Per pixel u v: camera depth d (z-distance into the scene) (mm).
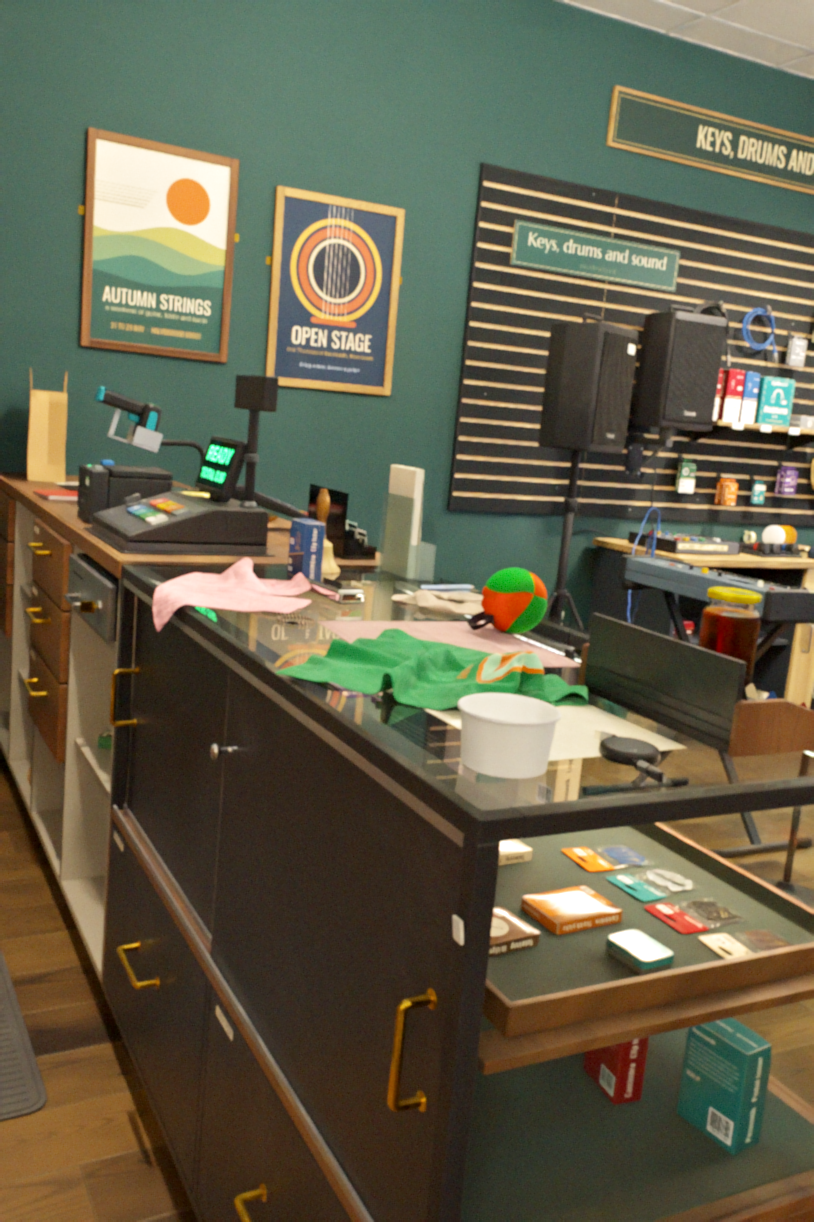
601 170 4520
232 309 3927
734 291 4944
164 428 3899
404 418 4329
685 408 4539
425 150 4148
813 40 4475
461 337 4375
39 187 3562
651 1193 1166
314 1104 1214
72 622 2455
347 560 2289
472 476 4520
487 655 1464
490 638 1595
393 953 1042
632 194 4613
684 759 4362
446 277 4292
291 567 1974
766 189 4935
